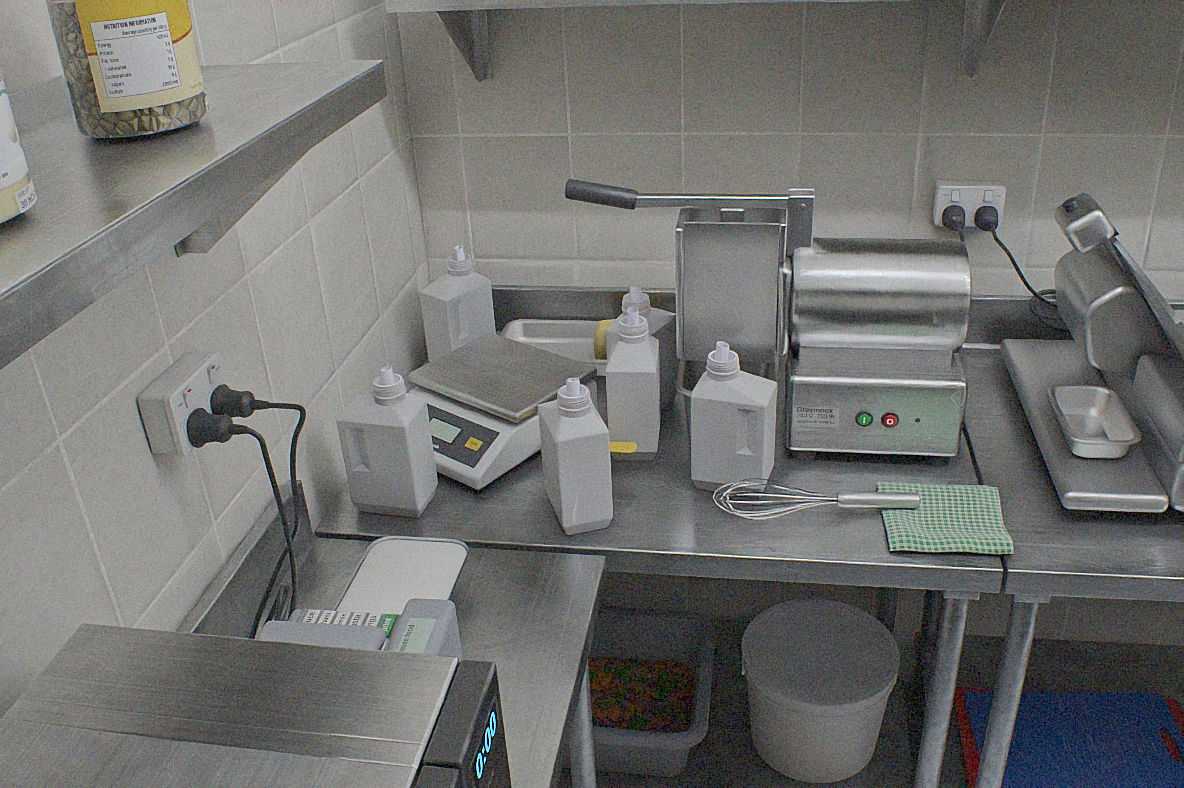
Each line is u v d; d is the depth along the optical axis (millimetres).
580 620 1324
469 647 1289
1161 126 1738
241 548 1325
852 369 1571
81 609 1033
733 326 1584
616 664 2187
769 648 1938
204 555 1269
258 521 1377
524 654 1274
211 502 1283
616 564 1464
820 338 1563
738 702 2124
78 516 1025
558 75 1864
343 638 1098
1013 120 1774
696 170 1907
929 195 1860
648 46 1815
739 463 1519
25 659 951
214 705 818
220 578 1271
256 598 1339
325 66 1110
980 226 1789
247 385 1365
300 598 1388
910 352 1565
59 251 623
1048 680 2126
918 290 1505
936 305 1503
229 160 813
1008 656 1472
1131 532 1423
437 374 1721
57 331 985
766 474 1533
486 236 2035
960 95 1769
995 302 1900
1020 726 1989
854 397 1555
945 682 1505
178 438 1129
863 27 1743
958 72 1752
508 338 1832
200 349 1246
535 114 1905
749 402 1468
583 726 1521
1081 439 1472
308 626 1118
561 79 1867
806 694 1830
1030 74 1734
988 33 1580
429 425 1536
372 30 1745
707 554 1433
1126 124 1746
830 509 1511
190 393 1138
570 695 1209
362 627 1113
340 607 1301
